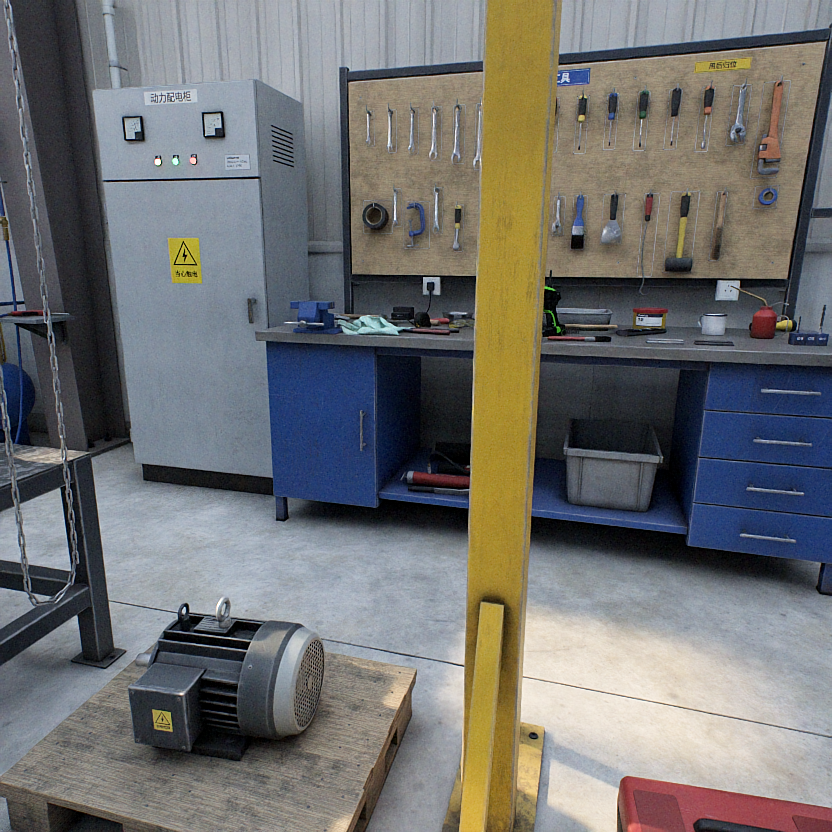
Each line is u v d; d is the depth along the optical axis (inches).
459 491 100.53
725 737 60.58
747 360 80.19
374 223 118.27
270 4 121.80
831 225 104.71
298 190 118.10
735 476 85.39
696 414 89.73
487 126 36.10
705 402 84.27
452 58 114.89
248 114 102.37
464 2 112.23
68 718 54.89
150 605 82.45
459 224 112.36
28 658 71.78
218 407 117.24
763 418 82.72
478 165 110.63
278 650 50.03
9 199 130.29
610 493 95.09
